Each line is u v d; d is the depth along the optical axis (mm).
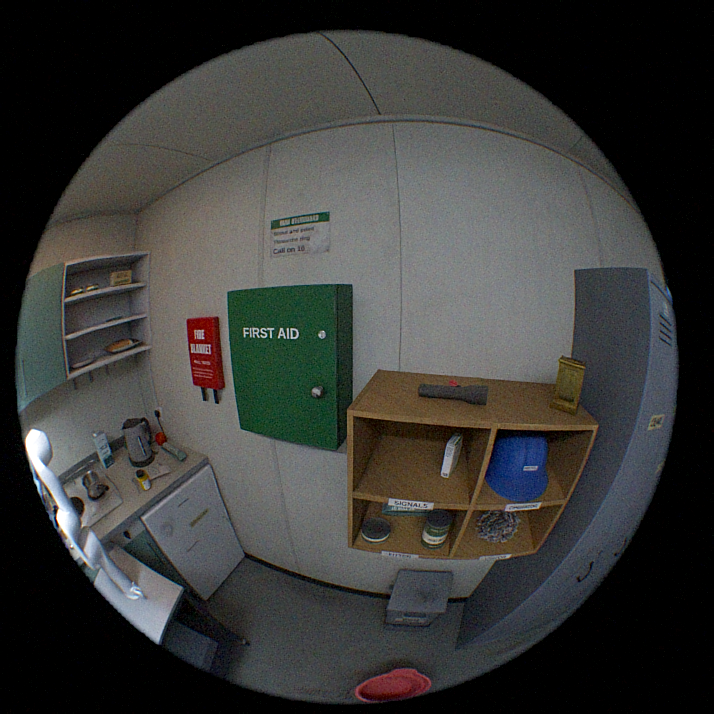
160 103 216
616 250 462
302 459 1056
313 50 213
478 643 570
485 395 556
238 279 946
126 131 239
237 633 802
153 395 1289
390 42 155
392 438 904
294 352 774
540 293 651
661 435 186
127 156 426
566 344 653
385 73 343
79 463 782
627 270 265
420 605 799
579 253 554
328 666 647
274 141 746
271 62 245
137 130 293
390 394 664
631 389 289
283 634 883
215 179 869
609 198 379
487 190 617
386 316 823
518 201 591
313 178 768
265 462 1128
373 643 842
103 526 547
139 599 343
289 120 629
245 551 1467
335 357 742
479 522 734
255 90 387
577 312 593
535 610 426
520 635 507
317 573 1289
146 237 1075
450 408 575
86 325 885
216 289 988
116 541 573
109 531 544
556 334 661
